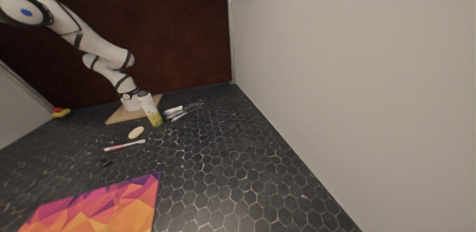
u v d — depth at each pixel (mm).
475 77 105
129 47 2000
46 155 452
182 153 484
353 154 257
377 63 186
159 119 623
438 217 144
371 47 188
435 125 138
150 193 346
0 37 1338
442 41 120
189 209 317
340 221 281
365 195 243
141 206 314
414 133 159
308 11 284
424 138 150
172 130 602
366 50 196
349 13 205
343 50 233
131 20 1810
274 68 498
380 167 209
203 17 2182
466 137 117
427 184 152
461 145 121
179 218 298
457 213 128
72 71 1844
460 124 119
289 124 486
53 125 636
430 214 152
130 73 2229
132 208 309
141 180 379
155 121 608
